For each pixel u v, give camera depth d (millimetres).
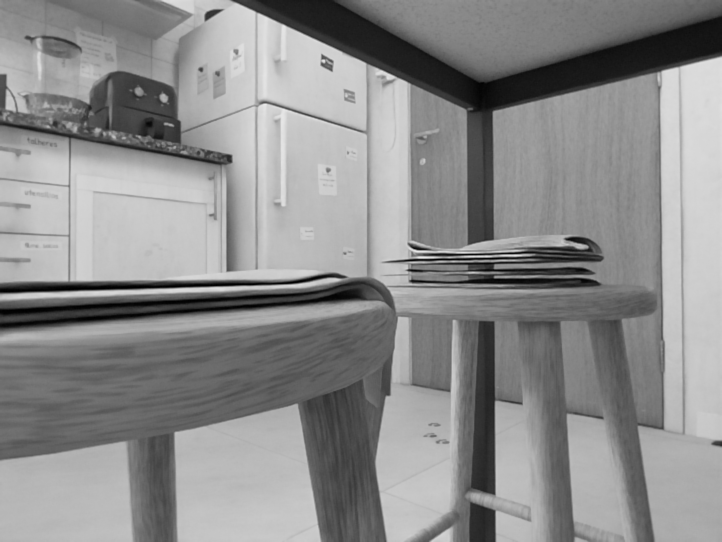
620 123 1577
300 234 1911
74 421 103
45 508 1006
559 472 385
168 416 114
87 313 144
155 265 1624
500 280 584
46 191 1396
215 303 183
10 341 102
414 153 2106
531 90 680
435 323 2030
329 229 2026
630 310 410
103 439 108
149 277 1609
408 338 2107
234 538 889
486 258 496
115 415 108
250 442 1399
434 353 2032
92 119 1874
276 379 134
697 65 1442
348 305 210
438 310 409
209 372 120
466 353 647
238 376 126
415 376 2094
